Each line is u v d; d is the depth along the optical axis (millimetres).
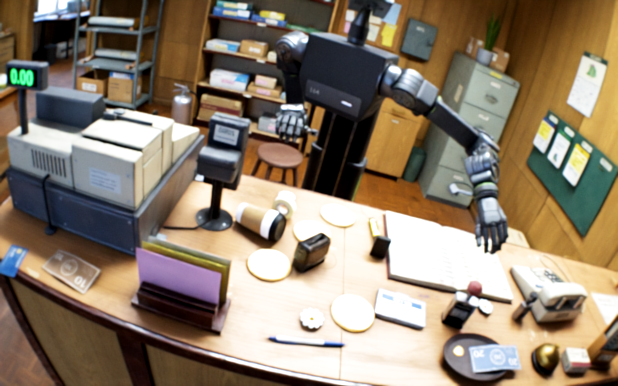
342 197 1464
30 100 3168
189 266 542
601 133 1560
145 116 699
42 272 551
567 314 746
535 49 2419
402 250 871
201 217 816
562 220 1861
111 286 589
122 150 587
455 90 2960
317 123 3153
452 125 1025
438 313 732
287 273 734
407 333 669
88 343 676
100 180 595
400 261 833
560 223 1876
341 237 889
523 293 832
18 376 1010
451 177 3111
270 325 622
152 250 559
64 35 5248
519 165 2535
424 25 2958
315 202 992
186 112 2946
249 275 713
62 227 657
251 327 608
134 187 597
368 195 3052
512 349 637
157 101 3665
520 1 2673
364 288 756
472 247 951
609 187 1430
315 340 605
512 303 803
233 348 561
